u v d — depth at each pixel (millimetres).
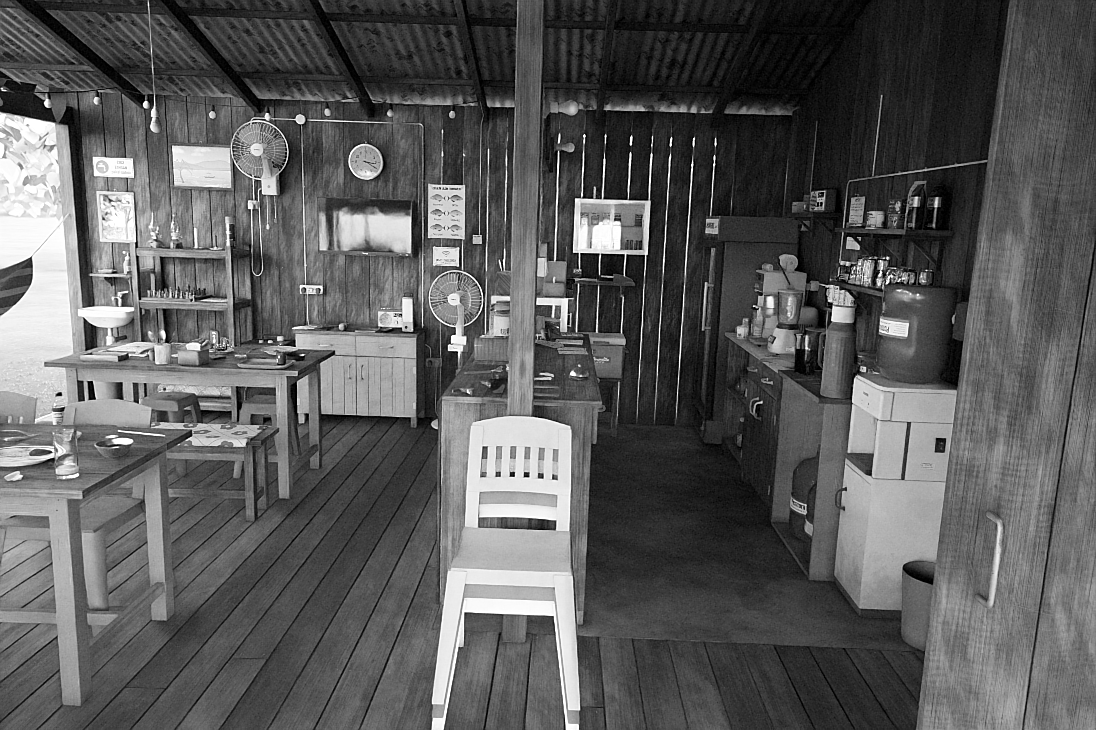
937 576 1480
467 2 4639
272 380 4315
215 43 5253
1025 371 1401
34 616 2820
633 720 2562
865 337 4285
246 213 6090
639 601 3360
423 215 6053
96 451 2754
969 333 1394
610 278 6110
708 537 4073
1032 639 1488
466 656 2899
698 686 2763
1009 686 1506
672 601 3370
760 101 5766
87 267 6193
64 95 5751
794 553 3868
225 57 5434
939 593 1477
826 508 3560
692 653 2972
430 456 5289
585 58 5233
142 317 5899
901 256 3811
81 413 3236
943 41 3530
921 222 3382
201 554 3687
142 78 5812
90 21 5053
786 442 4196
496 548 2602
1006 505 1444
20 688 2644
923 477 3178
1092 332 1386
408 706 2596
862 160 4432
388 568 3596
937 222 3371
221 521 4081
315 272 6156
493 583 2429
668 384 6246
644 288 6118
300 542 3851
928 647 1507
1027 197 1349
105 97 5963
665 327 6167
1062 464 1430
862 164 4430
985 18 3184
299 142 5987
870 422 3367
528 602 2442
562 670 2445
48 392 6742
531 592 2434
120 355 4367
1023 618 1482
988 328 1389
